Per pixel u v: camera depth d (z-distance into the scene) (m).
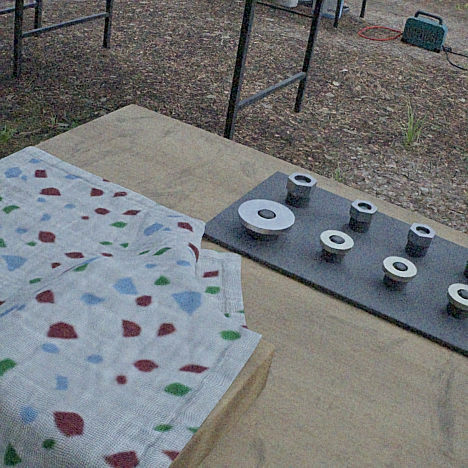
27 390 0.268
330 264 0.435
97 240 0.422
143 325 0.317
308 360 0.360
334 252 0.428
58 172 0.487
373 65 3.514
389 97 3.097
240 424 0.313
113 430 0.259
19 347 0.289
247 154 0.564
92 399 0.271
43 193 0.459
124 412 0.269
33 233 0.417
